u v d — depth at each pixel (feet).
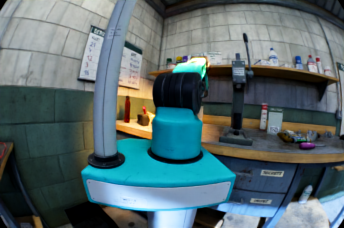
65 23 1.447
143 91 4.173
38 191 1.071
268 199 1.073
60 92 1.800
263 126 2.592
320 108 1.744
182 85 0.861
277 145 1.301
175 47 4.388
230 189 0.655
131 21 3.149
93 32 2.145
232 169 1.407
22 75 0.915
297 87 2.248
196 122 0.900
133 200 0.568
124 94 3.445
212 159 0.928
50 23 1.116
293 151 0.976
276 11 2.157
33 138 1.246
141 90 4.079
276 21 2.281
